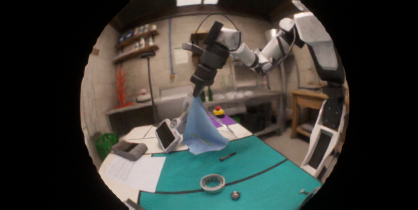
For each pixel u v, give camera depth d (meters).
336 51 0.116
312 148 0.291
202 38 1.837
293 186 0.181
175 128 0.494
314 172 0.226
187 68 1.926
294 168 0.248
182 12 1.702
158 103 1.338
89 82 0.642
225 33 0.340
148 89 1.827
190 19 1.772
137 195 0.184
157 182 0.271
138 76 1.745
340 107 0.202
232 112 1.576
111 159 0.334
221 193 0.233
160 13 1.594
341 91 0.172
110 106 1.384
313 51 0.270
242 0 1.708
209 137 0.497
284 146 1.504
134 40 1.527
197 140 0.544
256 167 0.313
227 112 1.561
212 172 0.325
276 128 1.805
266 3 1.676
